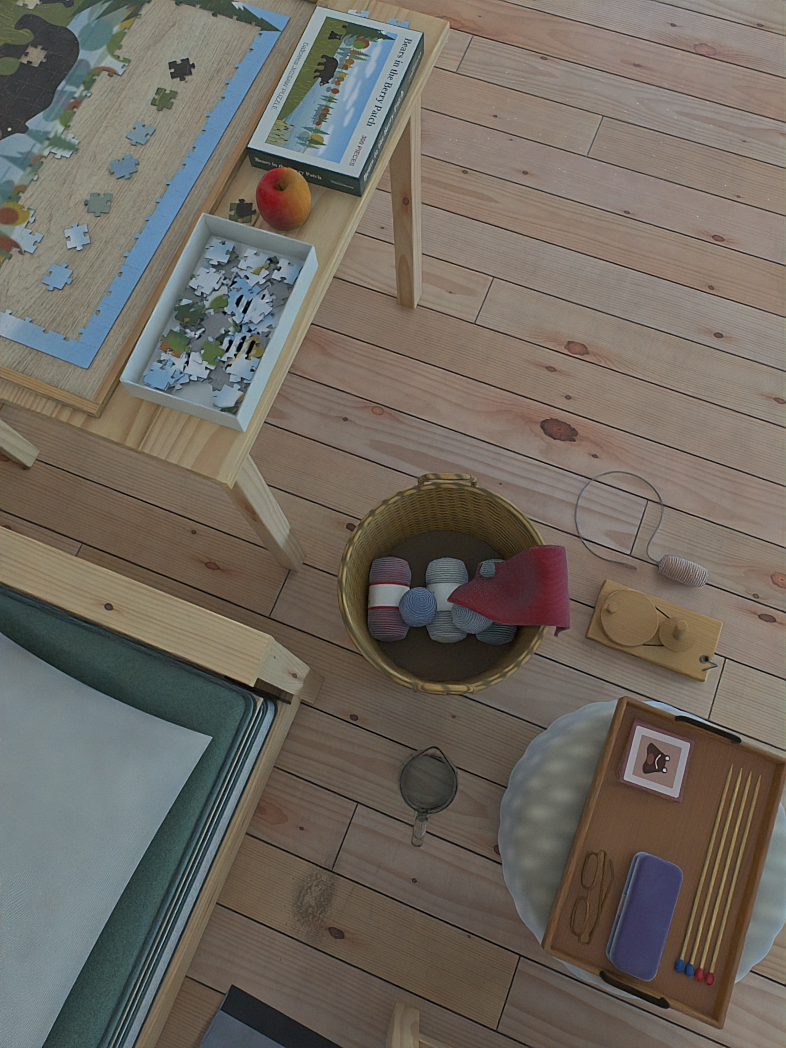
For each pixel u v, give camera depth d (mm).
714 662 1642
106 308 1091
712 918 1207
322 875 1551
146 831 1115
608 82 2071
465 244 1946
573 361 1847
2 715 1123
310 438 1815
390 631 1569
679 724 1290
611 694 1630
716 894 1222
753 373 1823
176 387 1051
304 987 1496
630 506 1743
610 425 1799
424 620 1536
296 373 1861
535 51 2108
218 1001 1494
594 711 1393
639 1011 1467
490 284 1917
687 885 1227
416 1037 1333
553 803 1294
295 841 1570
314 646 1678
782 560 1698
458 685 1367
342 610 1457
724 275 1898
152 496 1786
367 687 1650
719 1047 1447
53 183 1156
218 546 1748
